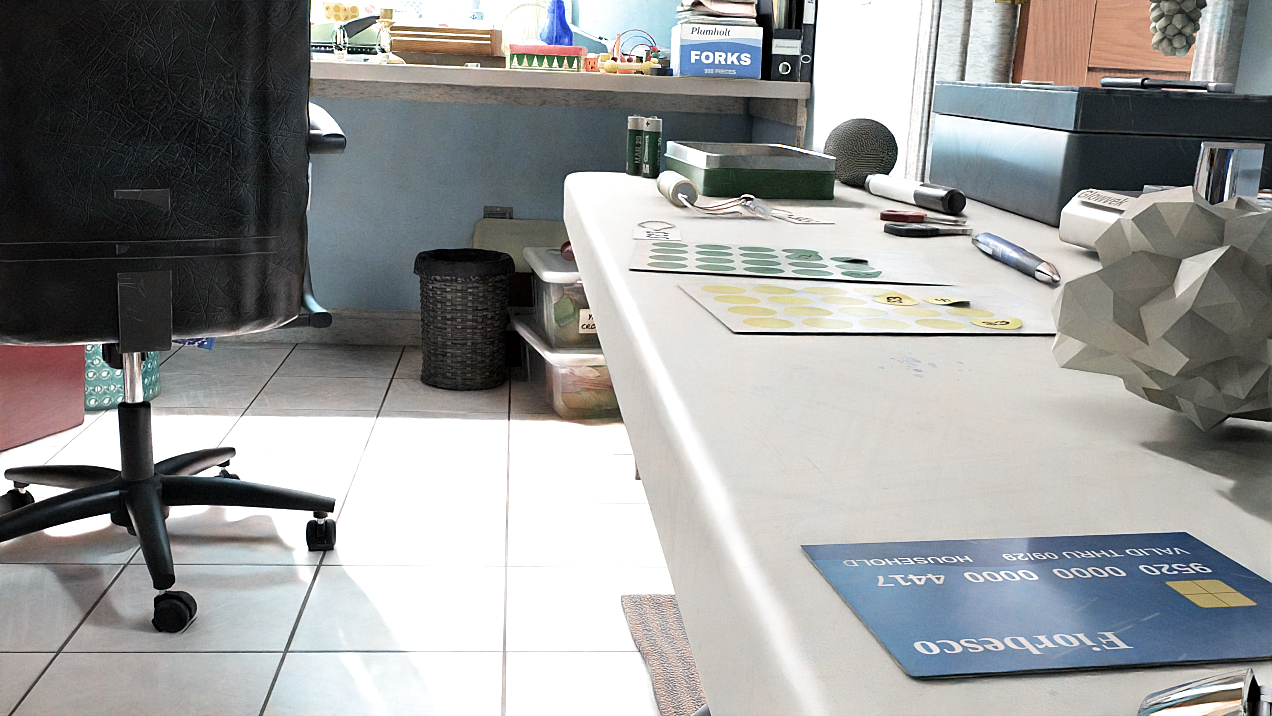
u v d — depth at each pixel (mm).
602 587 2010
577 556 2132
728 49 2804
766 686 201
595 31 3469
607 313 546
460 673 1708
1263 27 1136
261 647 1757
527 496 2414
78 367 2693
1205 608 220
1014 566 236
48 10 1532
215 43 1639
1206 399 322
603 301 571
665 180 852
